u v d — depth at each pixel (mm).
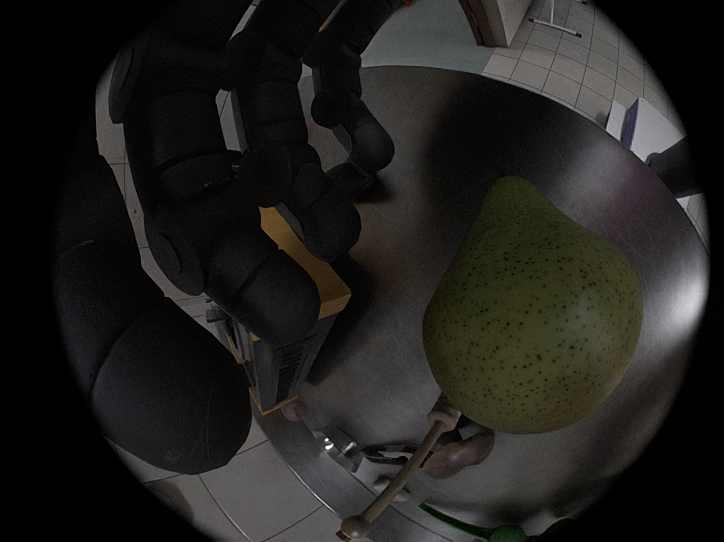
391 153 76
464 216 97
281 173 51
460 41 681
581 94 367
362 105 73
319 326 125
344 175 117
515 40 468
